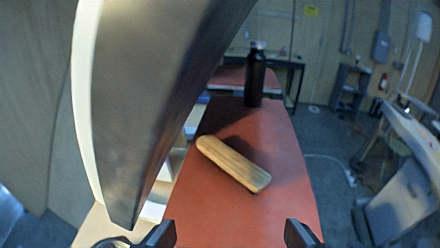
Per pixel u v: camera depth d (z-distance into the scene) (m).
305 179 0.342
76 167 1.104
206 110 0.596
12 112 0.679
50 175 1.117
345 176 1.471
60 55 1.138
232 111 0.590
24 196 0.755
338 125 2.290
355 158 1.651
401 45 1.668
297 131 2.161
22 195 0.733
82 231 0.333
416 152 0.560
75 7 1.093
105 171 0.063
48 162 1.128
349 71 2.345
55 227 0.883
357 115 2.587
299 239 0.077
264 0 1.973
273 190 0.325
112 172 0.062
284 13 2.029
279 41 2.334
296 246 0.079
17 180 0.706
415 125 0.696
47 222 0.888
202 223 0.268
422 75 1.764
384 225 0.734
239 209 0.292
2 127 0.575
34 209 0.841
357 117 2.523
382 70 2.117
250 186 0.294
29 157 0.884
